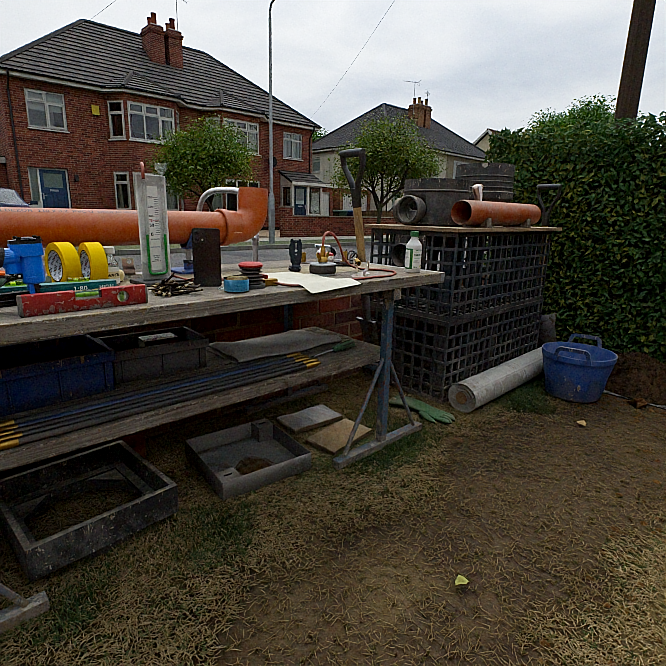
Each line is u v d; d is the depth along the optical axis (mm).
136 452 1449
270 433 1792
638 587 1116
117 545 1205
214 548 1217
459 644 960
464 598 1077
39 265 930
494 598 1078
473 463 1669
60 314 916
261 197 1692
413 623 1007
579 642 970
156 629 970
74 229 1300
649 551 1232
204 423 1933
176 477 1526
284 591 1082
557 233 3080
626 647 954
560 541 1273
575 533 1295
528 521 1355
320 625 997
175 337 1535
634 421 2047
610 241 2771
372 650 933
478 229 2042
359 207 1977
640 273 2703
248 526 1306
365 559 1192
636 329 2828
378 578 1123
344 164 1962
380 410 1714
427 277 1680
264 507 1379
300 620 1003
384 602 1060
